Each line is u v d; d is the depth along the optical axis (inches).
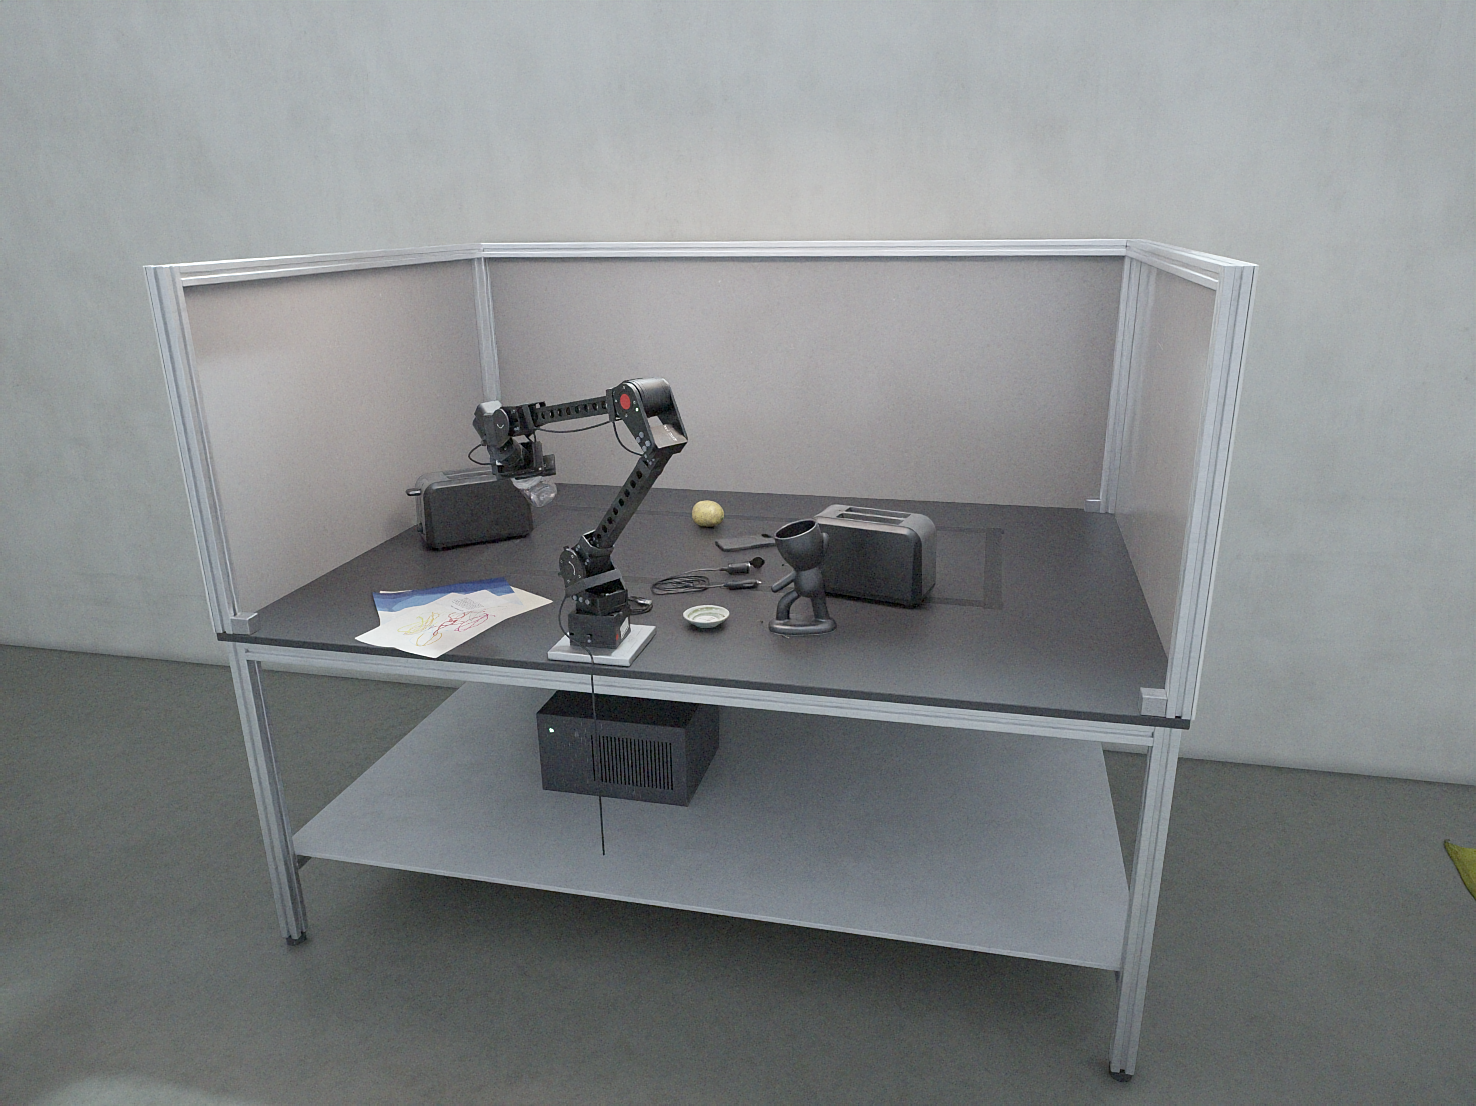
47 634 159.41
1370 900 98.56
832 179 112.57
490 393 126.52
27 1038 84.07
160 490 145.95
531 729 113.95
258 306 86.81
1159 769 69.95
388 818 97.51
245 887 102.64
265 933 96.02
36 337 142.46
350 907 99.47
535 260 121.12
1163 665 76.05
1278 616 116.67
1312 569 114.22
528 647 80.65
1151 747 69.86
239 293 84.53
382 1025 84.94
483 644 81.32
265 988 89.18
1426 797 115.46
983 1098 77.24
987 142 107.97
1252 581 116.09
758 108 111.97
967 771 104.32
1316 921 95.78
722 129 113.50
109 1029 84.90
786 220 115.03
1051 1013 85.28
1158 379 89.60
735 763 106.40
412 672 81.53
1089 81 104.10
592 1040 83.12
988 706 70.86
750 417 121.21
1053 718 70.47
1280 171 102.85
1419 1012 84.88
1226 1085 78.10
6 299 141.59
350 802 100.25
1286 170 102.70
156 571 150.71
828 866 89.54
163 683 147.80
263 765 88.20
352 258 96.49
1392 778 119.35
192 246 132.63
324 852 92.43
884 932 81.29
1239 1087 77.91
